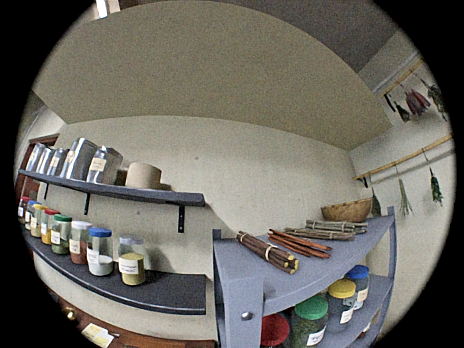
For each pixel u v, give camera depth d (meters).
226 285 0.094
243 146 0.628
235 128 0.659
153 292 0.202
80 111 0.344
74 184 0.182
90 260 0.158
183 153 0.538
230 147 0.607
